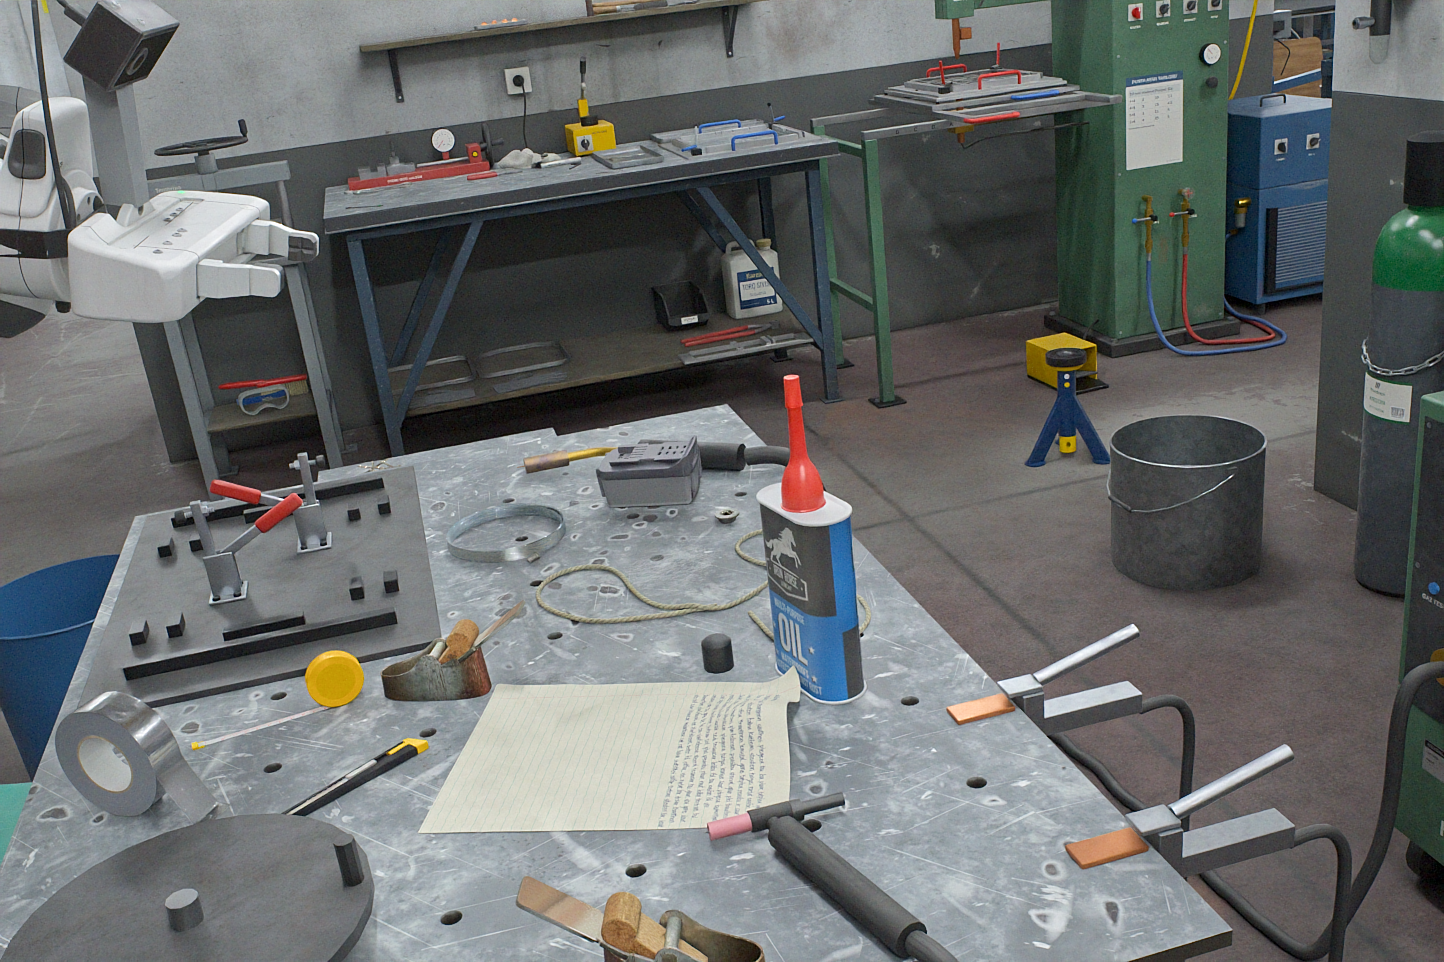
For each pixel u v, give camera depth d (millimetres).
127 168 875
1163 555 3063
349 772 1106
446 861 992
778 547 1130
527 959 883
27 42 9019
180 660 1311
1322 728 2506
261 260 4075
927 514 3631
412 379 4214
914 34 4981
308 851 951
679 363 4464
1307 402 4103
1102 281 4746
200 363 4451
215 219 921
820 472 4004
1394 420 2793
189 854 962
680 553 1462
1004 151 5222
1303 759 2424
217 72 4417
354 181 4423
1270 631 2857
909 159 5133
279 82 4476
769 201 4920
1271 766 928
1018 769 1021
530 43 4642
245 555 1572
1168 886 880
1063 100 4331
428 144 4663
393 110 4597
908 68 5017
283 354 4765
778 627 1173
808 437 4299
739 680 1193
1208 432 3250
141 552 1617
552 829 1014
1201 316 4796
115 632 1411
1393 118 2968
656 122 4841
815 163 4321
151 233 881
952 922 872
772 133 4268
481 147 4532
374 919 938
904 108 4564
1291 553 3182
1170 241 4666
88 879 947
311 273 4701
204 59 4394
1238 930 2040
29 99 968
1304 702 2593
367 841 1026
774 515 1121
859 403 4558
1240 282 5024
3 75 9045
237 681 1278
